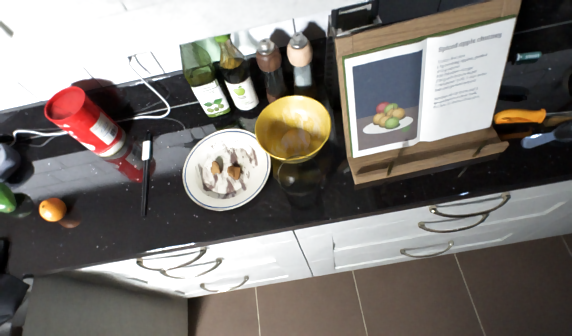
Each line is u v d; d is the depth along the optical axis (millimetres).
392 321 1366
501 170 640
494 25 533
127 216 723
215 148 755
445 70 572
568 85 697
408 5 681
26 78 310
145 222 710
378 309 1393
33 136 867
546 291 1328
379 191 660
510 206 830
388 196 652
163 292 1206
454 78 585
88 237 716
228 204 682
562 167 625
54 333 780
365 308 1402
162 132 810
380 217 765
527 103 693
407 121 632
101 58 302
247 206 690
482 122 654
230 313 1477
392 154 677
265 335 1416
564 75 708
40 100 776
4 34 246
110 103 799
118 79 750
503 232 1089
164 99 779
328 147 721
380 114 619
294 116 743
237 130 759
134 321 1097
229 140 755
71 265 693
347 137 658
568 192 792
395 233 941
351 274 1470
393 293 1411
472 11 525
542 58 735
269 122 732
